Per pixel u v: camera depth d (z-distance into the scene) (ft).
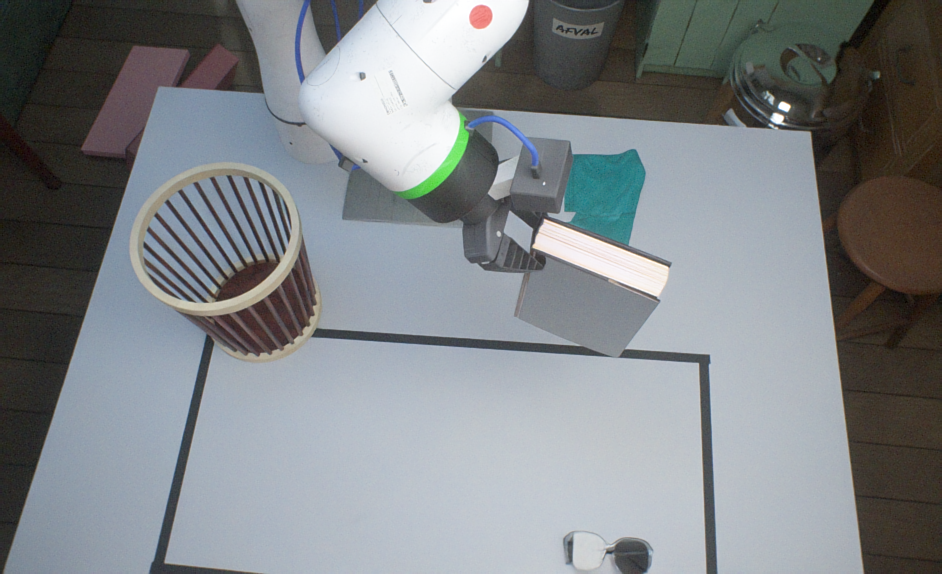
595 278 2.753
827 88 6.582
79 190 7.835
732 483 4.195
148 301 4.640
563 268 2.792
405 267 4.739
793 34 6.834
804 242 4.818
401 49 2.089
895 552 6.386
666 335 4.555
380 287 4.682
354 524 4.100
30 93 8.349
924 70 6.272
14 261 7.497
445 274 4.720
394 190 2.422
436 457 4.250
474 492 4.172
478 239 2.609
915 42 6.459
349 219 4.866
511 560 4.026
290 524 4.100
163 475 4.206
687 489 4.181
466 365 4.474
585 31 7.444
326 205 4.923
